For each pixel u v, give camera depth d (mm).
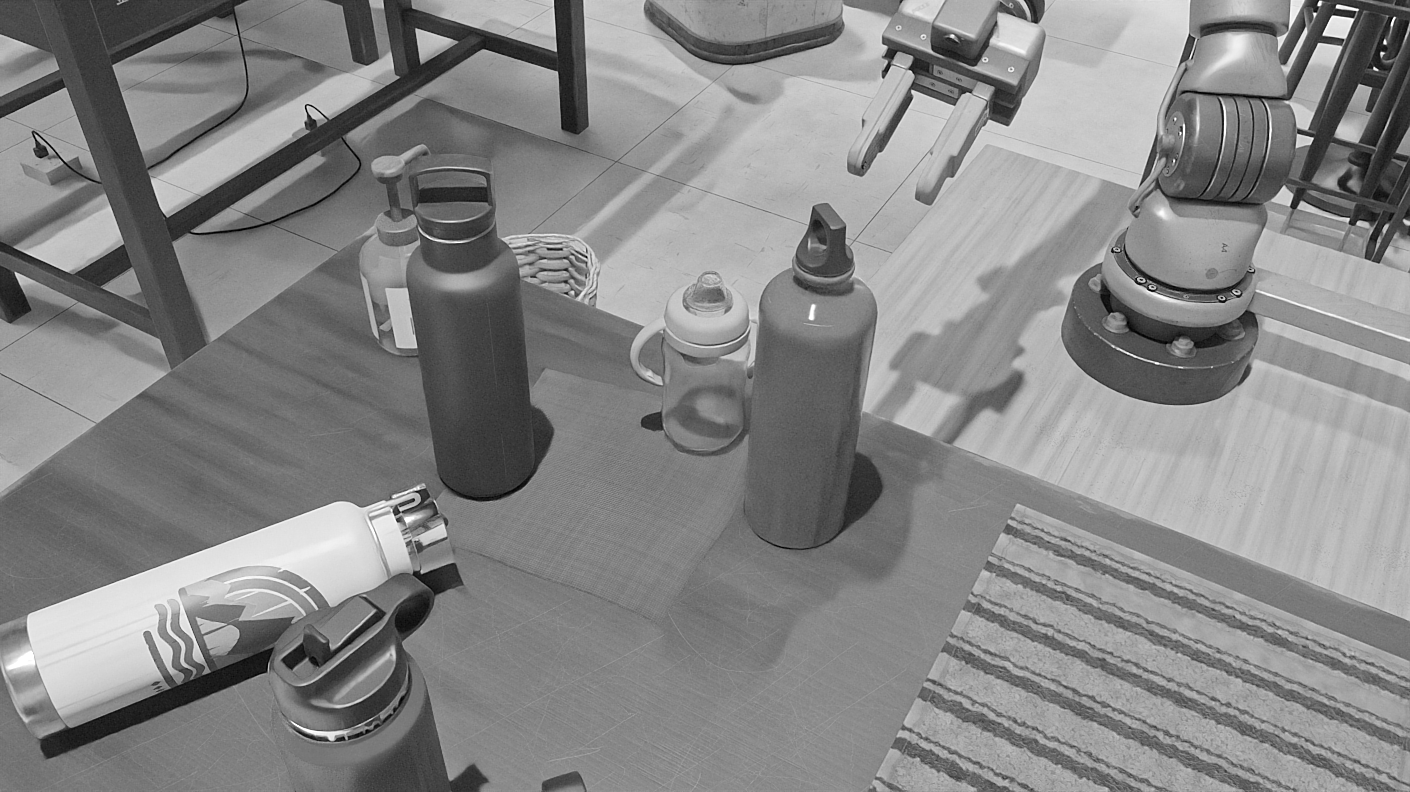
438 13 3241
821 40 3141
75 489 857
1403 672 767
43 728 677
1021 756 714
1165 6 3417
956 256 1224
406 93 2578
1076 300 1099
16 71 2927
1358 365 1112
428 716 569
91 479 865
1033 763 710
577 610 790
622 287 2344
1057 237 1256
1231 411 1058
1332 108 2334
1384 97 2556
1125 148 2807
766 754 714
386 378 957
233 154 2670
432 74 2633
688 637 776
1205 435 1034
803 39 3116
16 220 2453
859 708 740
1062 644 776
